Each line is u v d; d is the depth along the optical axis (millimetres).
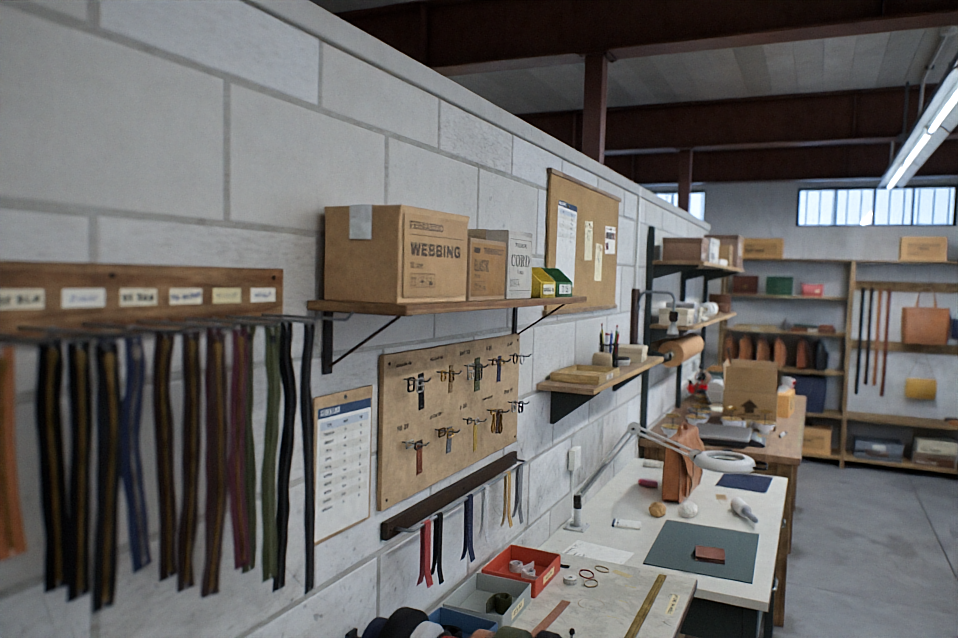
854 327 7105
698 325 3881
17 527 717
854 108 4685
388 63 1472
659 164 7092
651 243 3806
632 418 3715
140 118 962
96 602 747
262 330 1193
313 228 1302
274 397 1059
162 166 998
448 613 1727
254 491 1096
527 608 1850
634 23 2983
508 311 2146
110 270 906
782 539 3613
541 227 2364
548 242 2397
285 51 1210
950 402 6792
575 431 2827
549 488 2570
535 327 2362
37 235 844
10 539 709
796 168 6576
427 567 1612
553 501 2618
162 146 997
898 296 6935
